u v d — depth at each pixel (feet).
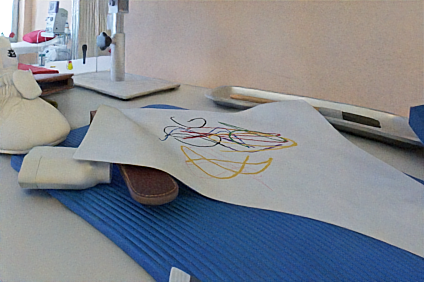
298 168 0.882
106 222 0.631
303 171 0.869
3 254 0.589
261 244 0.601
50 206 0.704
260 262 0.566
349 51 1.530
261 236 0.619
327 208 0.728
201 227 0.625
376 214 0.749
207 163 0.883
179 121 1.241
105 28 12.368
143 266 0.547
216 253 0.569
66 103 1.544
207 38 2.000
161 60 2.221
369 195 0.811
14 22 17.020
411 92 1.417
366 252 0.644
